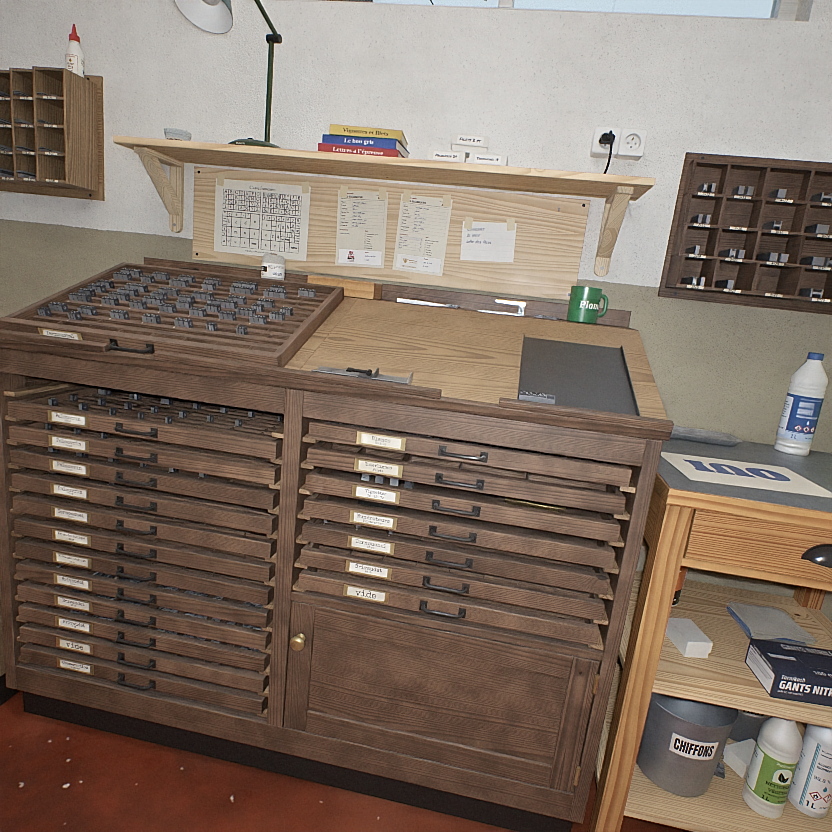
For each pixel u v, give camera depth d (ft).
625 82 4.814
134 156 5.660
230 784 4.480
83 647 4.566
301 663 4.235
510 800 4.168
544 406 3.477
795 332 4.979
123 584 4.392
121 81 5.532
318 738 4.345
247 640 4.290
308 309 4.641
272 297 4.815
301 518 4.030
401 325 4.558
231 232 5.596
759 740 4.212
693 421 5.272
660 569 3.702
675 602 4.952
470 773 4.180
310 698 4.311
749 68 4.645
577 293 4.828
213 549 4.469
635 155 4.774
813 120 4.643
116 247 5.887
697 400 5.229
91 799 4.230
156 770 4.530
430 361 4.039
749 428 5.202
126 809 4.183
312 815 4.298
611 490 3.796
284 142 5.388
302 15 5.136
